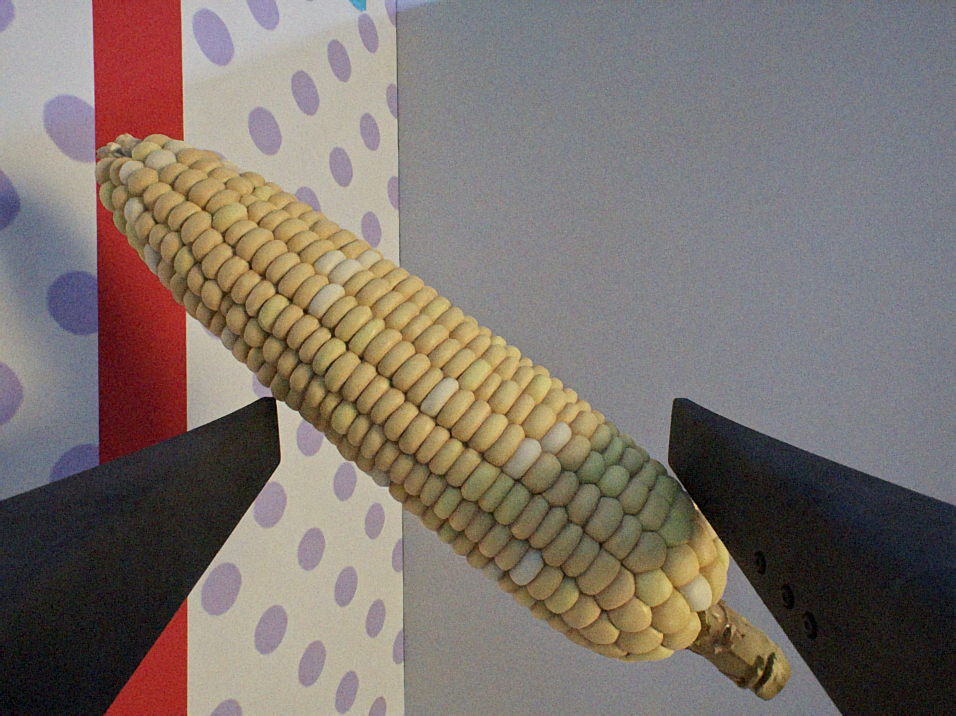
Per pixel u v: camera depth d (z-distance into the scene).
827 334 0.296
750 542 0.108
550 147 0.352
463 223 0.375
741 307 0.311
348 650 0.341
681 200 0.323
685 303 0.322
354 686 0.346
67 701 0.074
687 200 0.321
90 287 0.210
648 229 0.330
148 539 0.092
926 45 0.279
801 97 0.300
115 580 0.083
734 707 0.314
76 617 0.076
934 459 0.279
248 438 0.132
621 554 0.123
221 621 0.260
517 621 0.363
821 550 0.086
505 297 0.364
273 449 0.148
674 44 0.324
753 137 0.308
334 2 0.335
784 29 0.303
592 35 0.342
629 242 0.334
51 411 0.198
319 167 0.322
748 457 0.110
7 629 0.065
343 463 0.338
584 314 0.344
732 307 0.313
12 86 0.189
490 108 0.367
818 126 0.297
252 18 0.280
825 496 0.090
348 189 0.345
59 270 0.200
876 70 0.287
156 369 0.232
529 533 0.125
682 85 0.322
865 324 0.289
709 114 0.317
